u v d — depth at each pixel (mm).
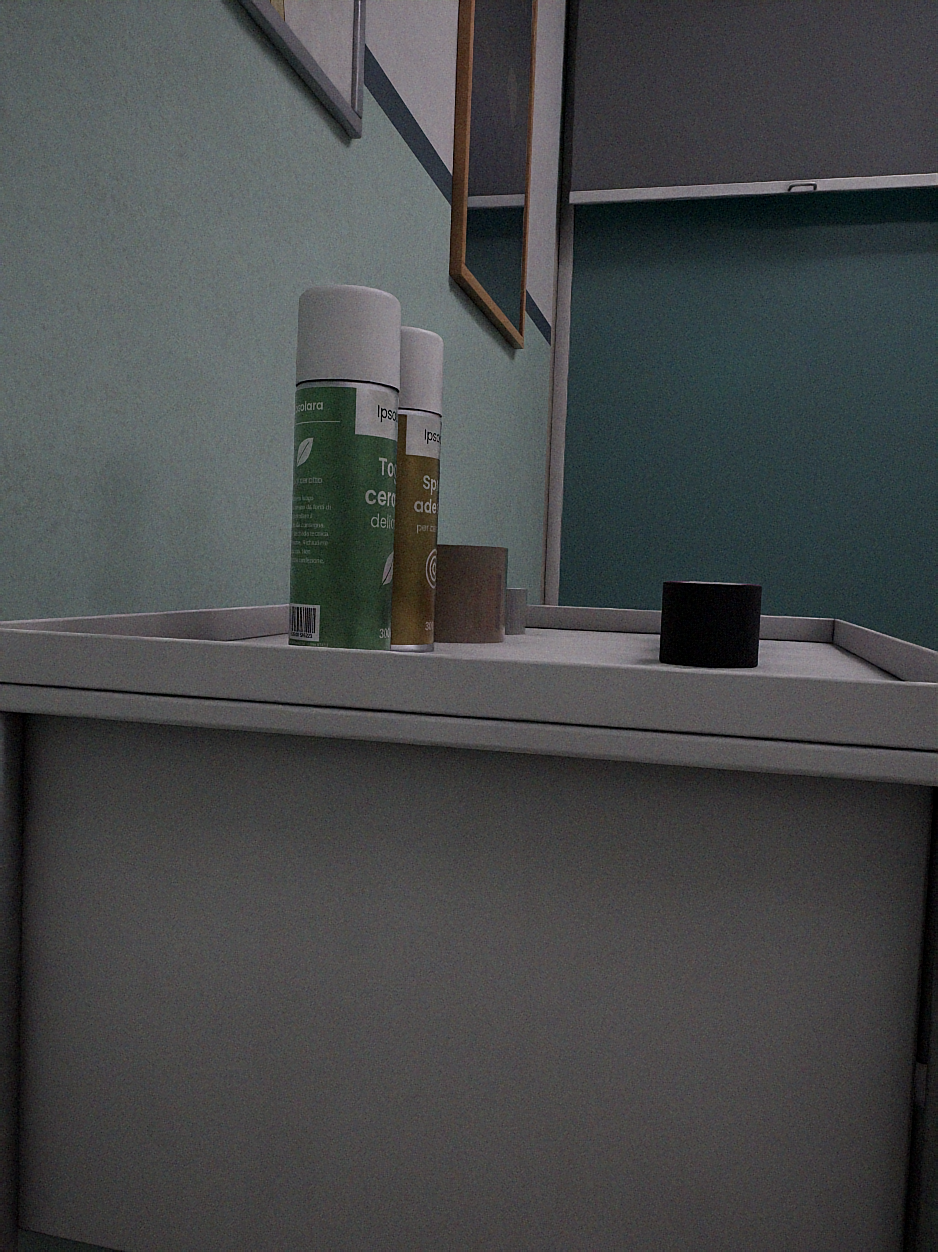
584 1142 390
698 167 2090
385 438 547
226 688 390
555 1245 395
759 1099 374
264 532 860
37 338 565
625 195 2119
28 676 410
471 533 1581
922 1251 350
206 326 747
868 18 2001
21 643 410
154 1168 435
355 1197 414
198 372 739
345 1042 411
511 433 1840
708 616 609
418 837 400
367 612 546
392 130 1125
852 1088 366
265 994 419
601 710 356
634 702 353
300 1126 418
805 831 365
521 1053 394
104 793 432
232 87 766
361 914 407
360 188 1038
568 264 2235
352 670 377
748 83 2059
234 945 421
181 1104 431
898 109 1996
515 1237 398
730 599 608
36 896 443
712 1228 380
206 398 752
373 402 539
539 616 963
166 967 429
